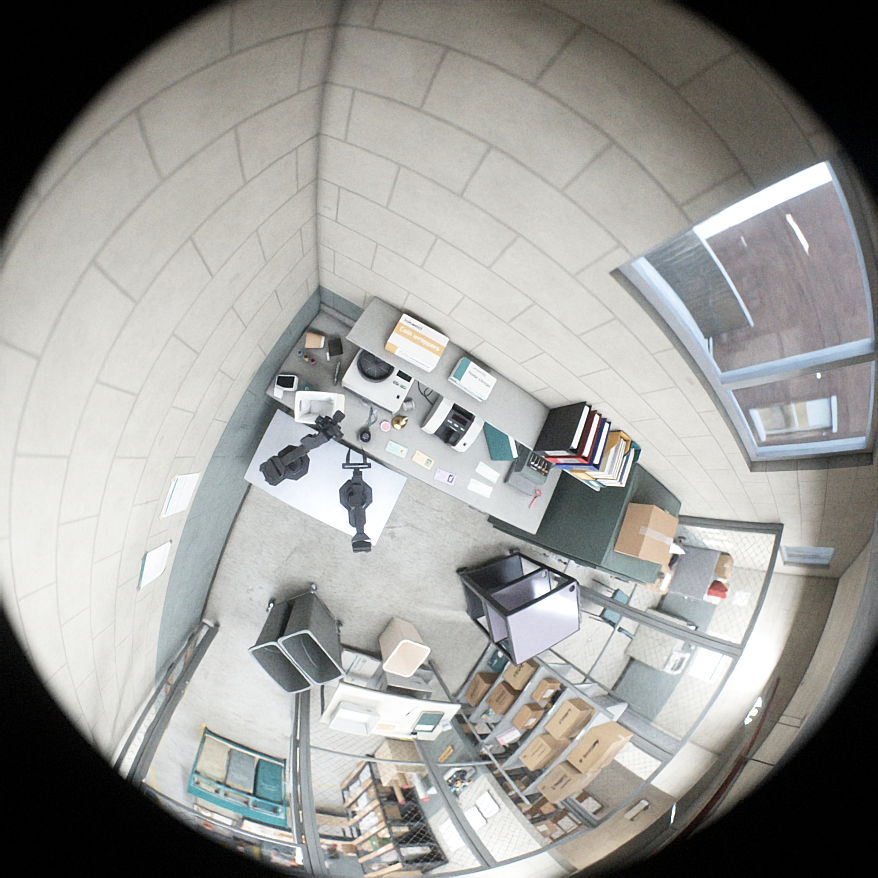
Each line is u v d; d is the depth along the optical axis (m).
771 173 0.174
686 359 0.813
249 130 0.343
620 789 1.054
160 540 0.874
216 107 0.212
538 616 1.916
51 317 0.151
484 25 0.189
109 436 0.439
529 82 0.305
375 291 1.350
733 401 0.887
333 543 2.471
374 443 1.821
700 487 1.520
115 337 0.359
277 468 1.242
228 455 1.464
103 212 0.162
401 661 2.260
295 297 1.298
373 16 0.175
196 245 0.477
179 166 0.260
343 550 2.493
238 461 1.691
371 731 1.464
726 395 0.864
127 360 0.431
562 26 0.146
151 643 0.791
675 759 1.185
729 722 1.223
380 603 2.537
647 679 3.079
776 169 0.156
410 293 1.252
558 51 0.209
